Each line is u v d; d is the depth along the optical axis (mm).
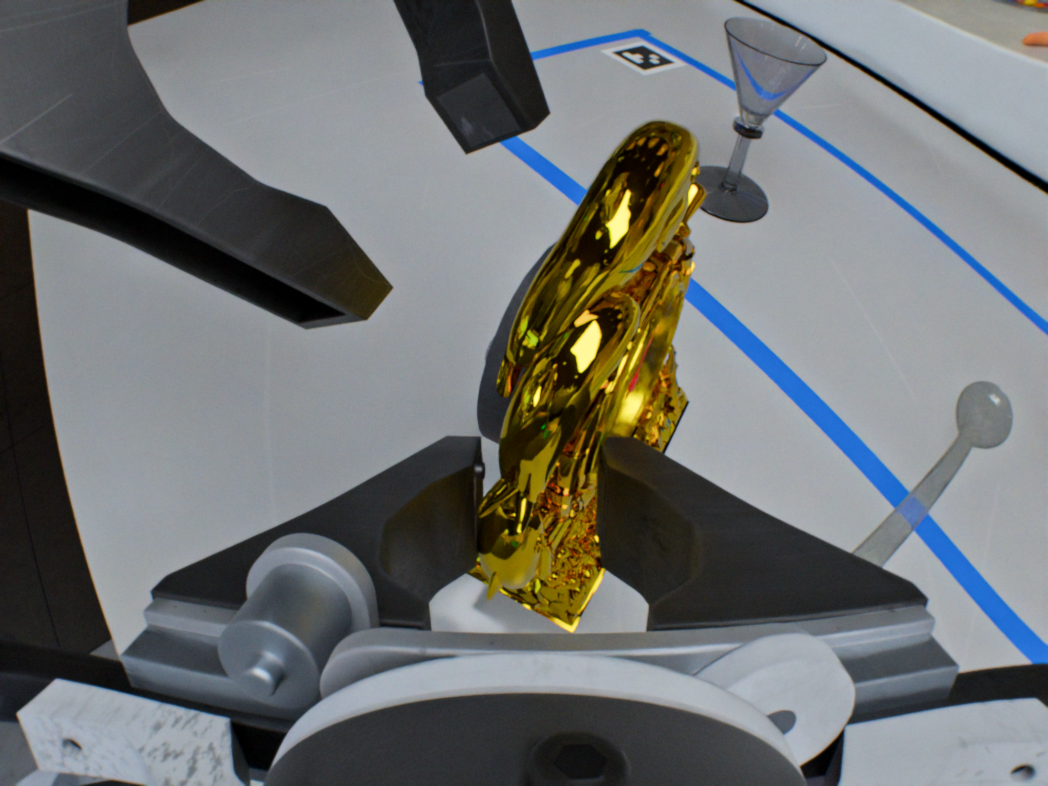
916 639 65
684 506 105
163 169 75
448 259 357
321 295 97
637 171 99
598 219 97
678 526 103
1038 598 249
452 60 131
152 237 93
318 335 323
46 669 63
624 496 123
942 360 336
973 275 387
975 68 537
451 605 248
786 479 286
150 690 62
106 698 59
